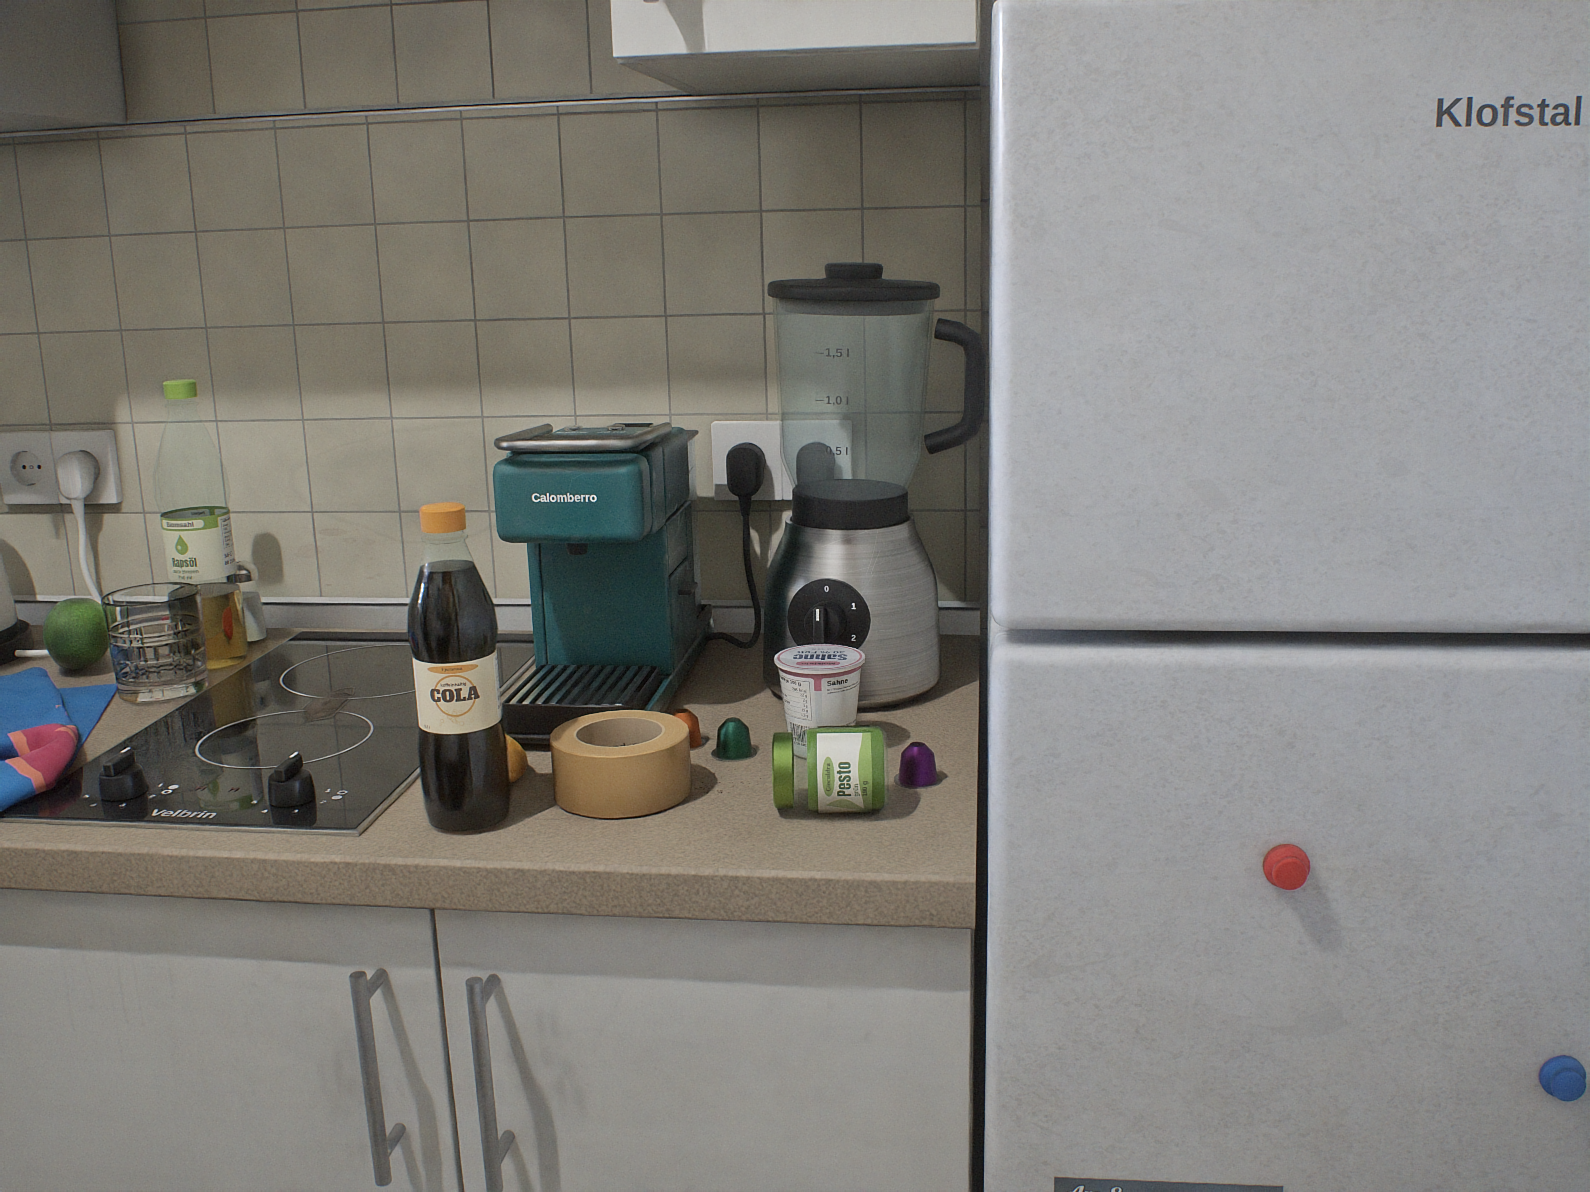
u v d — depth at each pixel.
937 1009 0.998
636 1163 1.059
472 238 1.482
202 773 1.154
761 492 1.499
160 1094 1.098
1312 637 0.875
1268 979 0.904
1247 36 0.773
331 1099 1.079
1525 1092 0.902
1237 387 0.819
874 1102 1.022
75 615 1.404
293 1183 1.103
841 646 1.193
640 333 1.485
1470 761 0.854
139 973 1.073
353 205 1.489
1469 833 0.865
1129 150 0.795
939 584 1.511
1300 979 0.901
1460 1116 0.911
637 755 1.049
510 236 1.477
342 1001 1.056
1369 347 0.804
